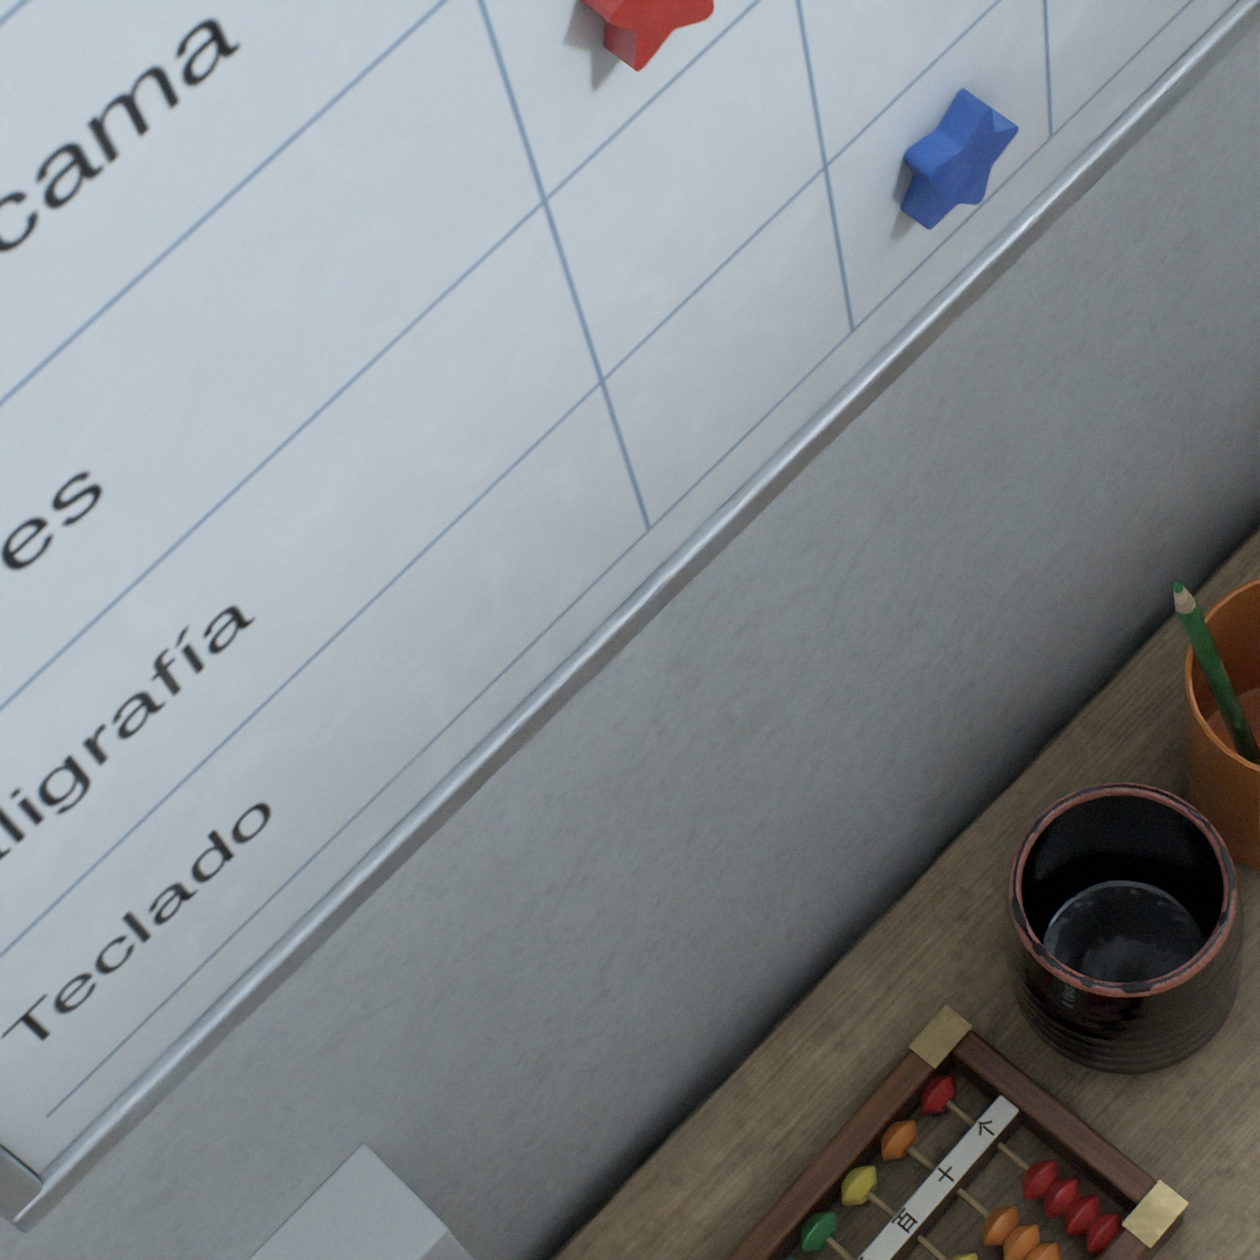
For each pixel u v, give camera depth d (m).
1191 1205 1.017
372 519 0.648
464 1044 0.903
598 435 0.700
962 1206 1.030
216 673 0.640
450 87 0.571
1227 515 1.130
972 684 1.038
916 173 0.731
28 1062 0.686
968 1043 1.031
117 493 0.573
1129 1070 1.023
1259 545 1.118
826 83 0.676
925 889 1.081
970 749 1.080
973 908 1.075
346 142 0.557
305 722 0.682
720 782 0.924
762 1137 1.051
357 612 0.668
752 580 0.847
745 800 0.948
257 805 0.690
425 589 0.685
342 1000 0.820
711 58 0.633
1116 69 0.784
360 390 0.613
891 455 0.864
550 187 0.618
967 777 1.097
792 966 1.085
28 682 0.590
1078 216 0.856
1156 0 0.776
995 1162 1.034
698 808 0.924
